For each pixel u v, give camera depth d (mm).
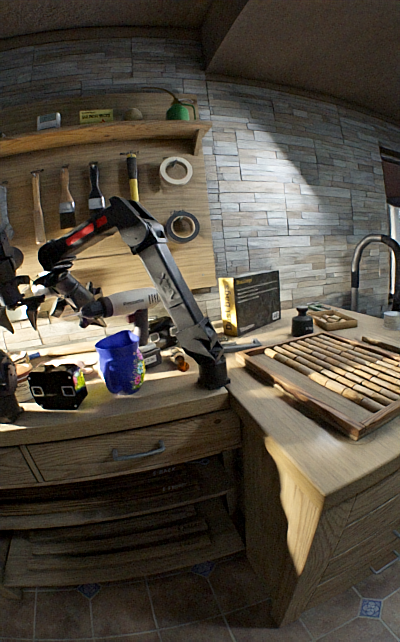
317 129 1089
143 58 803
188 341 551
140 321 702
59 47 687
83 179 849
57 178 820
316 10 480
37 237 816
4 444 446
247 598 651
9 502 668
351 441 362
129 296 662
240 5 512
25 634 425
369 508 368
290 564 410
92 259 925
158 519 907
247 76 922
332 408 419
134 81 824
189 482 781
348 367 563
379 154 1224
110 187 884
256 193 1082
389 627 409
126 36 752
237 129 993
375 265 1363
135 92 841
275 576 535
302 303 1261
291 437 397
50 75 721
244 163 1039
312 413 451
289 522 405
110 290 968
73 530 828
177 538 829
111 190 888
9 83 676
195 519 918
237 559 828
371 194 1255
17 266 588
